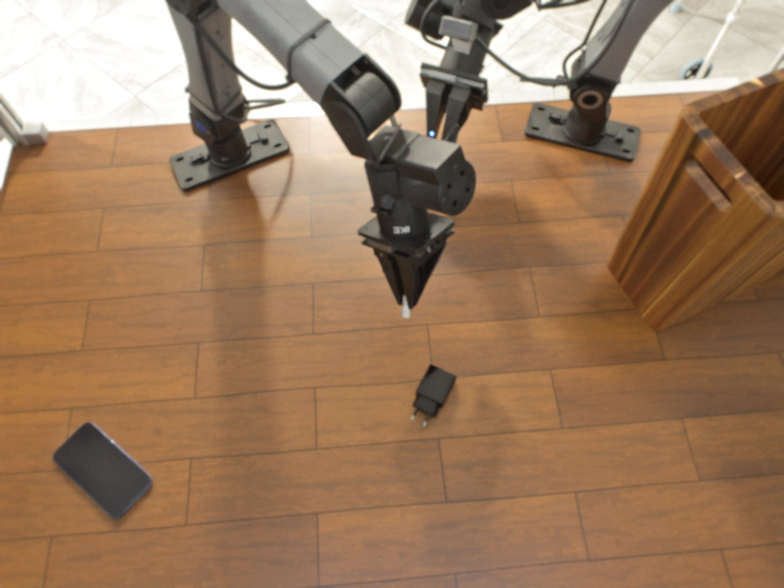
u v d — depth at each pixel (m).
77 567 0.739
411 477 0.787
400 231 0.710
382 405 0.830
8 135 1.006
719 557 0.745
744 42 2.409
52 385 0.841
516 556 0.745
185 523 0.761
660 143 1.036
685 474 0.789
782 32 2.434
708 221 0.670
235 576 0.734
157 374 0.849
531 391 0.839
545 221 0.964
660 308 0.833
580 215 0.970
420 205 0.649
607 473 0.790
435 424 0.818
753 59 2.367
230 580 0.732
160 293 0.906
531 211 0.973
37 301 0.899
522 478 0.787
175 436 0.810
